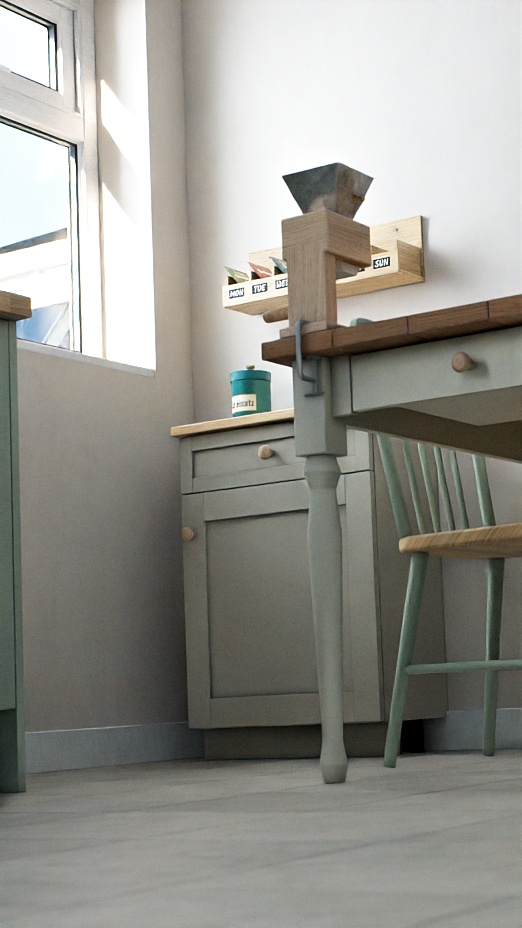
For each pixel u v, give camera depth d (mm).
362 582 3580
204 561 3813
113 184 4245
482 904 1094
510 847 1465
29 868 1489
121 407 4002
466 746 3747
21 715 2840
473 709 3761
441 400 2720
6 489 2859
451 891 1171
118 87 4258
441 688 3772
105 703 3854
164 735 4006
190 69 4332
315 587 2667
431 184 3913
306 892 1207
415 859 1402
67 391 3839
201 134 4297
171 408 4170
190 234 4295
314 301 2669
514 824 1702
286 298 4001
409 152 3952
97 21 4312
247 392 3951
